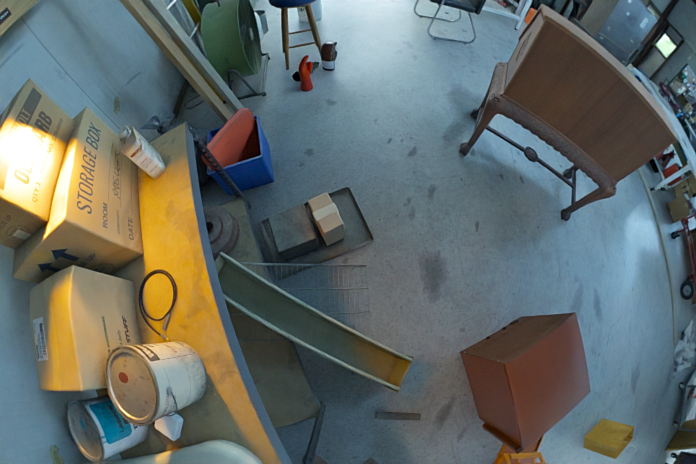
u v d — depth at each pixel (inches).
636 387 36.89
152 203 25.51
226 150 47.64
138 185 26.40
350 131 62.26
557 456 35.68
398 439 41.93
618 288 47.85
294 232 46.95
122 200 21.99
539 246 52.65
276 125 63.56
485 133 62.35
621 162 29.29
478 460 38.81
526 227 54.14
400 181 57.85
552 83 29.39
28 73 12.88
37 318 12.51
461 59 73.09
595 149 32.64
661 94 41.00
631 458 26.79
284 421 39.60
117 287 19.82
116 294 19.36
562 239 52.98
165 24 30.57
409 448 41.15
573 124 32.67
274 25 81.63
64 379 11.10
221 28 43.41
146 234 24.39
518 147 54.60
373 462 40.35
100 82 32.11
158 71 53.43
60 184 13.62
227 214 48.14
